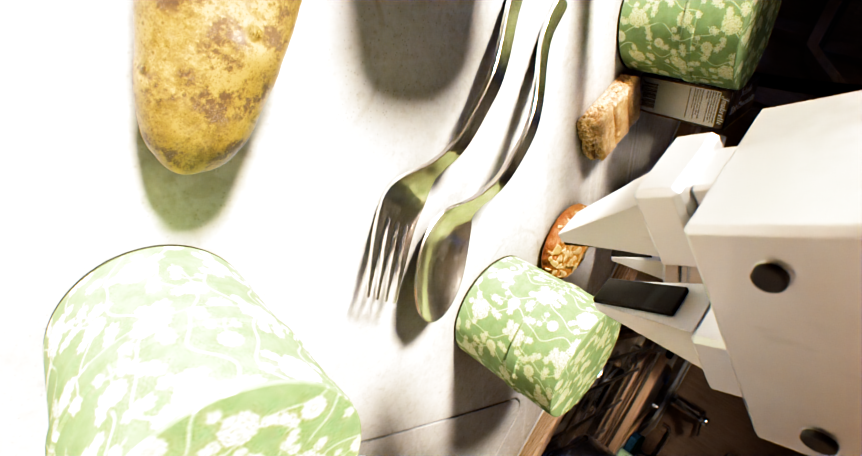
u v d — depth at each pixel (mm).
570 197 339
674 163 98
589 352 257
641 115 376
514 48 232
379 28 174
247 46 110
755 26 251
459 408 354
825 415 81
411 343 273
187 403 89
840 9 1261
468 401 360
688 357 125
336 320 222
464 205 238
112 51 118
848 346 69
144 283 126
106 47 116
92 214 130
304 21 153
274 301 192
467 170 245
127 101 125
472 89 223
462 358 323
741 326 83
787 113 90
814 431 85
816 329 71
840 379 74
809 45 1264
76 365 106
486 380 366
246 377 98
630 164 398
